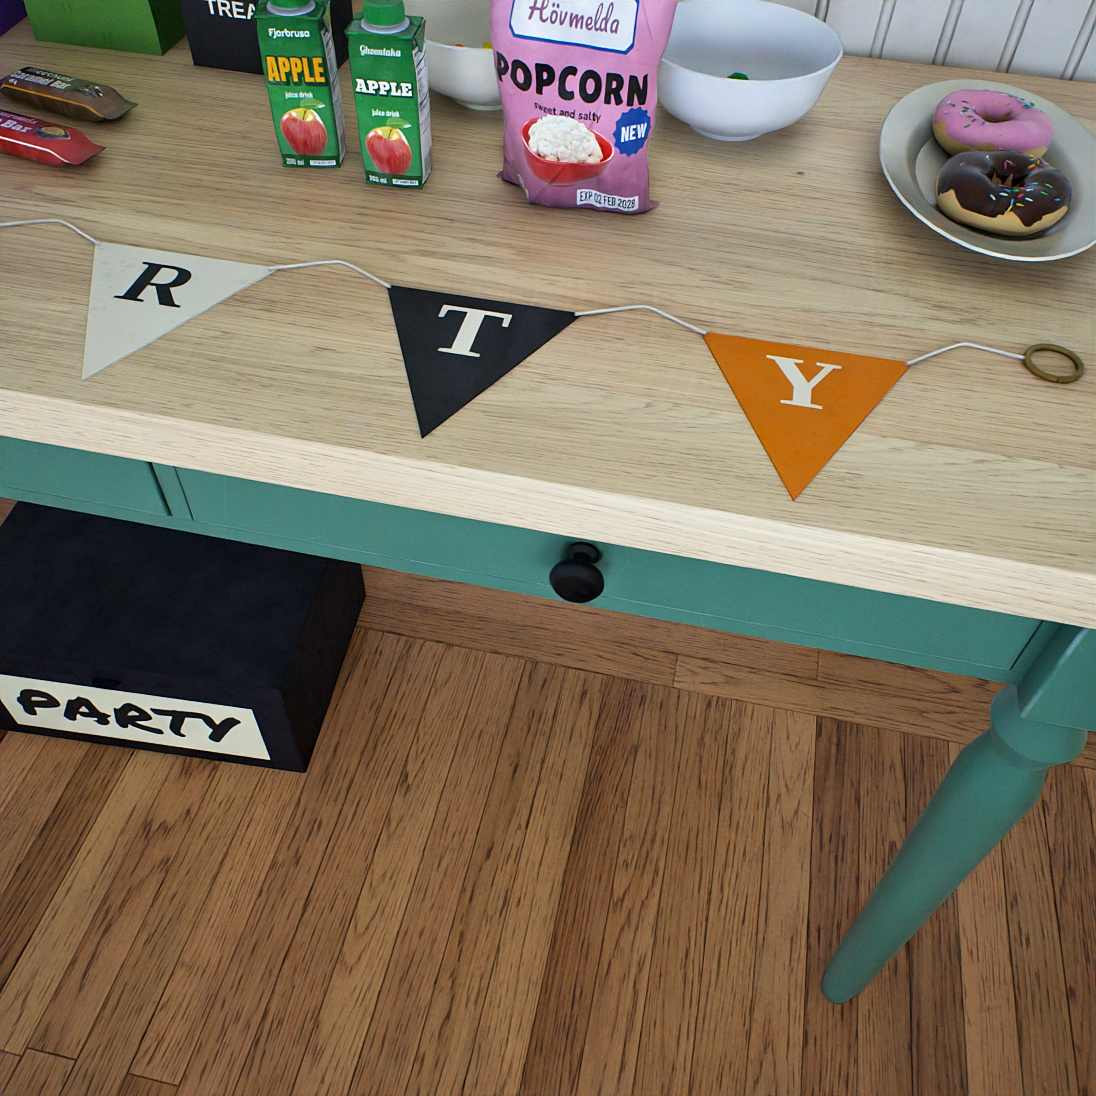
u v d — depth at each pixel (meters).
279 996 1.077
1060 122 0.779
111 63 0.850
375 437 0.551
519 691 1.341
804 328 0.627
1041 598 0.516
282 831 1.202
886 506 0.526
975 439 0.563
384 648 1.381
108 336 0.602
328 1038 1.051
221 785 1.239
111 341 0.599
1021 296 0.656
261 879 1.162
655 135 0.789
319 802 1.227
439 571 0.673
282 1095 1.015
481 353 0.601
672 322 0.628
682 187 0.738
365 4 0.643
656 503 0.525
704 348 0.611
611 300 0.642
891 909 0.881
